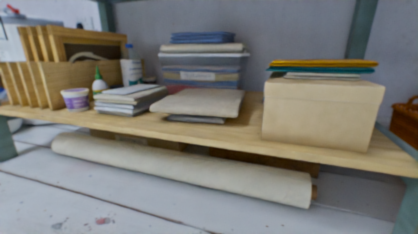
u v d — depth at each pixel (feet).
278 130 1.579
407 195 1.384
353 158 1.357
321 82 1.489
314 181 2.368
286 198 1.882
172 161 2.278
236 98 2.257
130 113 2.196
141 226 1.769
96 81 2.761
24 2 5.177
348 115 1.386
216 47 2.914
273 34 3.471
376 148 1.496
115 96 2.213
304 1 3.193
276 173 1.960
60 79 2.550
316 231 1.710
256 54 3.657
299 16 3.271
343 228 1.741
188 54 2.999
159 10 4.037
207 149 3.177
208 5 3.695
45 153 3.075
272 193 1.916
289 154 1.477
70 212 1.934
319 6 3.147
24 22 3.641
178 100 2.163
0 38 3.665
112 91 2.359
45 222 1.828
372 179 2.410
